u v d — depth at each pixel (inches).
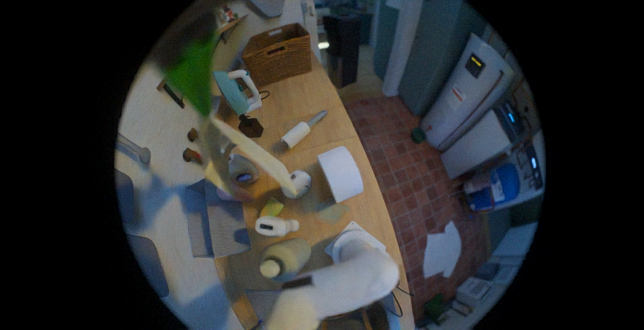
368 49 95.68
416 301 34.05
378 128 63.52
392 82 61.89
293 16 25.30
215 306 7.28
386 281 5.07
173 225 8.23
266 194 18.25
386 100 70.15
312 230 16.40
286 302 4.28
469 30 13.88
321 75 26.68
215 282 10.26
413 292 36.35
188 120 13.94
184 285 5.31
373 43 94.16
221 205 13.17
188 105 13.66
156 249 3.92
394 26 40.32
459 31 16.63
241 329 7.50
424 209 49.25
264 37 26.28
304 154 20.05
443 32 21.93
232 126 23.23
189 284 6.11
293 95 24.71
